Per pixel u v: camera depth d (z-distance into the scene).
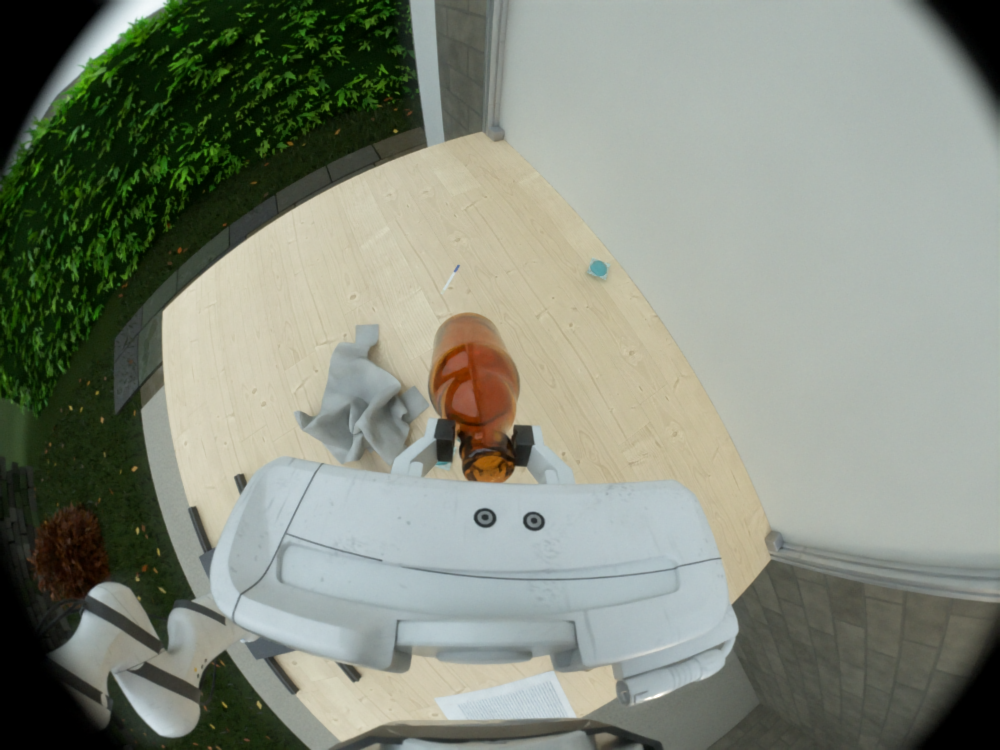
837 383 0.308
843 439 0.318
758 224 0.333
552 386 0.599
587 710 0.404
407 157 0.740
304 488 0.092
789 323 0.362
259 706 0.745
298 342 0.567
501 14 0.404
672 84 0.298
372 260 0.635
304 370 0.553
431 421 0.150
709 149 0.329
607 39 0.314
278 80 1.421
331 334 0.580
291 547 0.073
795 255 0.301
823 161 0.190
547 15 0.348
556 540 0.095
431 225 0.674
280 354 0.555
